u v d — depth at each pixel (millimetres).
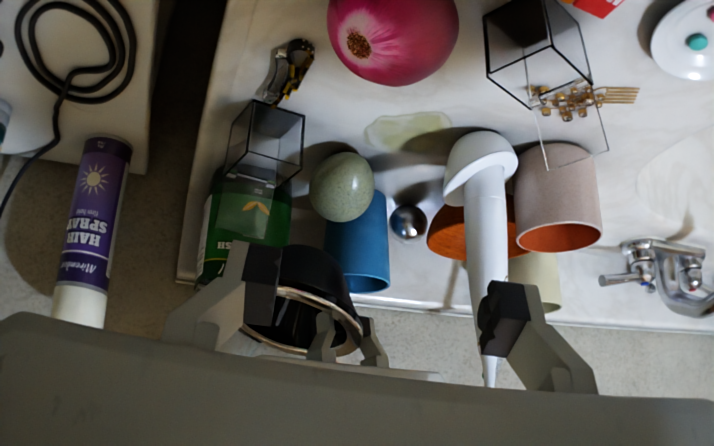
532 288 179
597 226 496
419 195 647
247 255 169
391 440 123
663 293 741
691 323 842
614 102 459
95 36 432
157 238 660
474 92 462
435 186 624
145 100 522
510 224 653
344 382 132
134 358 126
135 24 421
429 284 721
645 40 382
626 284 821
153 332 623
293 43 408
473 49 412
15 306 580
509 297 175
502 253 478
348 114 502
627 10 356
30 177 632
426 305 713
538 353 166
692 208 719
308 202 675
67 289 518
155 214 668
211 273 546
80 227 540
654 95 443
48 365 119
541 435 129
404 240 654
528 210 512
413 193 642
